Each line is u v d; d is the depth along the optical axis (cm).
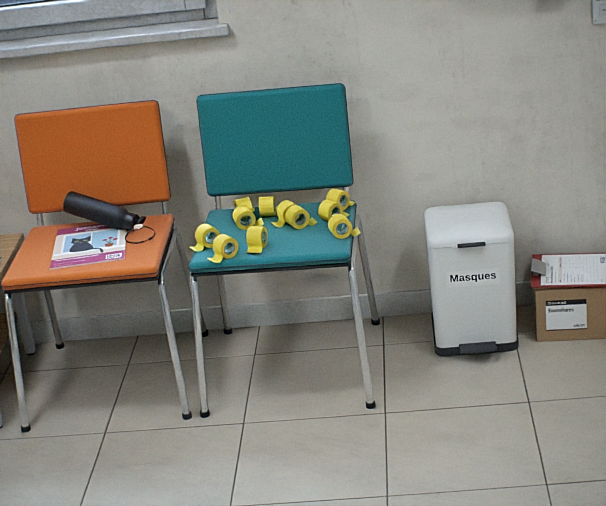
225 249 352.5
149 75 384.5
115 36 377.7
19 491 342.6
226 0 374.2
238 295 413.1
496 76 379.8
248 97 373.3
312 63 380.8
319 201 398.6
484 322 379.1
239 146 377.6
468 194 395.5
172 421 367.5
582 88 380.1
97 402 382.2
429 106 384.6
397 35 376.2
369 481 329.4
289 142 375.9
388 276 408.0
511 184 393.5
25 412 369.1
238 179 380.5
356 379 377.9
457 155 390.5
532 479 321.9
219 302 414.4
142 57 382.3
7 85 387.6
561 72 378.4
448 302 376.9
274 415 364.4
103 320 417.6
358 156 392.1
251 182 380.4
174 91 386.2
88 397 385.6
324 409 364.4
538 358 377.0
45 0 385.5
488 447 337.4
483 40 375.6
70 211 378.4
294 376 383.6
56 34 388.2
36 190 384.3
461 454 335.8
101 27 386.7
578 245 400.7
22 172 384.4
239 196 399.1
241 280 410.8
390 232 401.8
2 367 409.4
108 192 383.6
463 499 317.5
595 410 347.7
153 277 352.3
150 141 378.7
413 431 348.6
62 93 387.9
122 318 417.0
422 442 343.2
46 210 386.1
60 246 370.1
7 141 395.0
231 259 349.5
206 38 379.1
